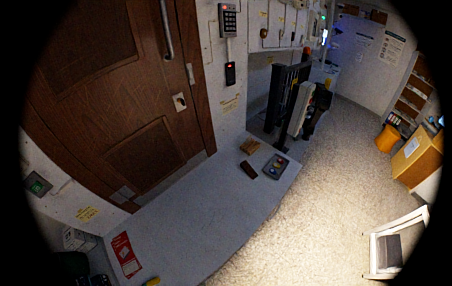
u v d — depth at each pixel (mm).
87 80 190
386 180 1040
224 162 728
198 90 478
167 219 502
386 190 949
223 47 446
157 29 256
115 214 417
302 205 1074
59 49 100
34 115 101
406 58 927
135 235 429
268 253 812
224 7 323
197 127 574
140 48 252
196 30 335
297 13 647
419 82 878
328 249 735
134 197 472
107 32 170
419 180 640
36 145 119
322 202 1060
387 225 489
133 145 381
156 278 295
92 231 331
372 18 987
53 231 231
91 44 157
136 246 393
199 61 412
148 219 493
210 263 376
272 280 647
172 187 622
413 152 741
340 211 953
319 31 945
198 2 275
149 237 433
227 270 734
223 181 644
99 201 338
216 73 495
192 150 623
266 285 623
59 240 257
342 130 1803
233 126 780
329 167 1339
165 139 475
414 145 737
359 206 932
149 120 391
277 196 569
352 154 1434
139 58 267
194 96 480
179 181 648
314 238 836
